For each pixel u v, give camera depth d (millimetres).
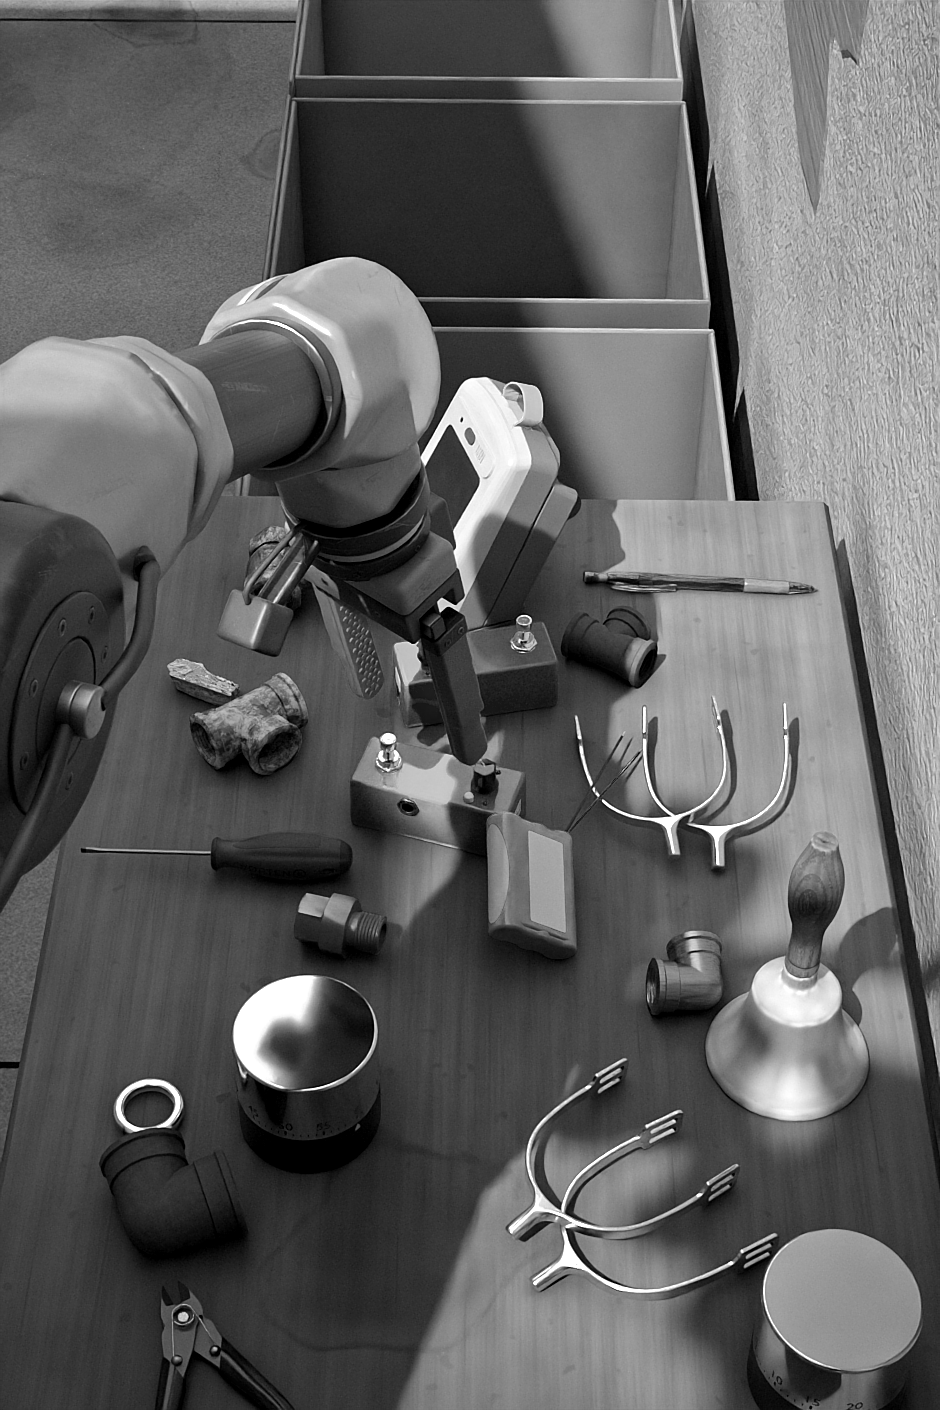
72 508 682
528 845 1188
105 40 3611
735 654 1365
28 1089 1131
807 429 1705
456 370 2023
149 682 1345
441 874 1236
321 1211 1080
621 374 2024
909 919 1293
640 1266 1059
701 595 1404
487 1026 1161
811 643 1373
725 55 2292
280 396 877
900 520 1332
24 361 732
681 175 2264
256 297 990
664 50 2484
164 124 3422
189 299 3083
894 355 1356
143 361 743
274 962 1191
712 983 1155
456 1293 1048
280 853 1215
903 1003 1173
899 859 1325
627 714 1327
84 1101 1126
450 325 2045
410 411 999
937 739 1220
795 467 1767
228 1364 1012
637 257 2408
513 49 2679
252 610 1031
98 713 647
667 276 2417
